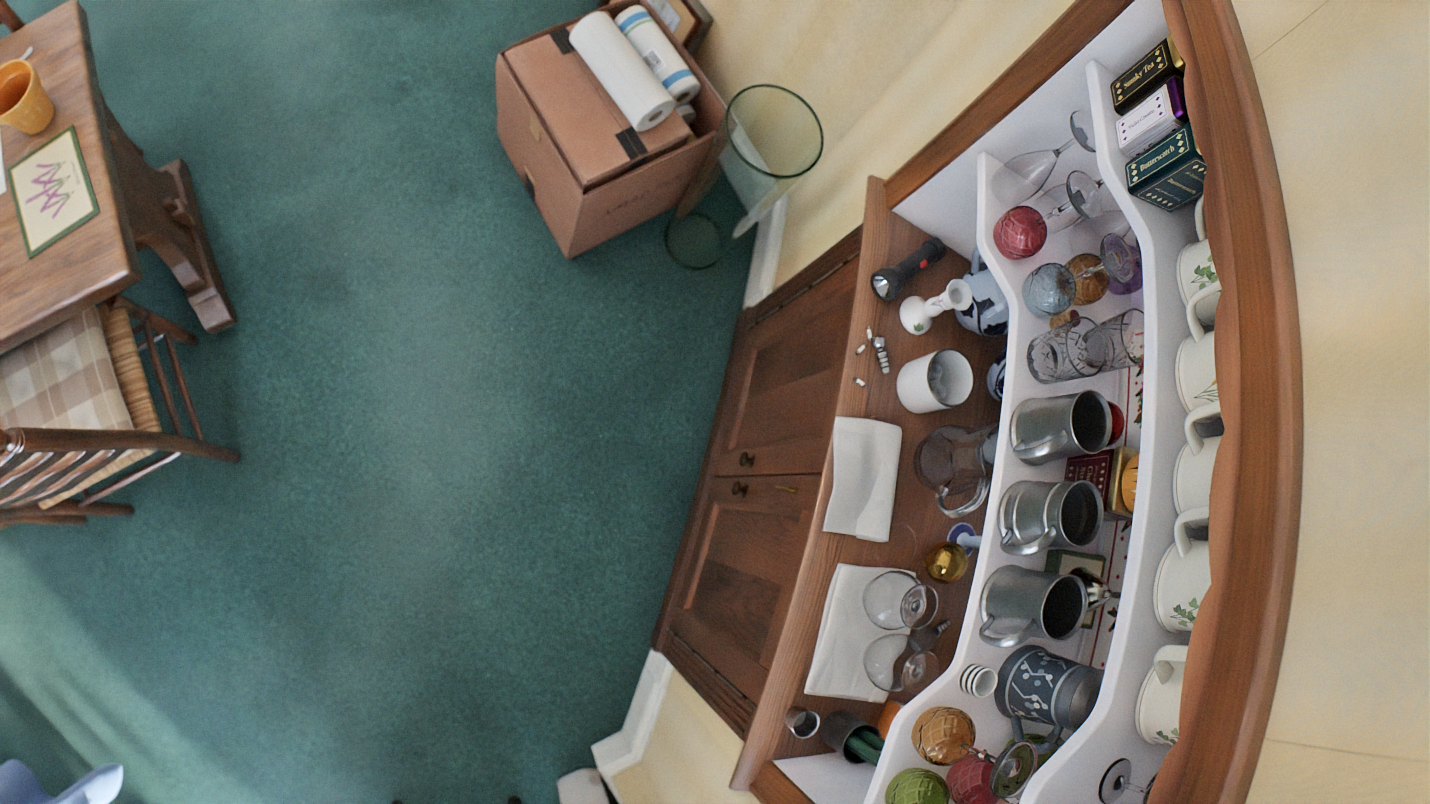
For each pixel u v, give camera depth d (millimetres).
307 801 1389
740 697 962
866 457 952
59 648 1498
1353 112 245
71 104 1283
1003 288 804
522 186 2046
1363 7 231
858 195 1309
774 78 1654
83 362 1316
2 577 1560
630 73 1505
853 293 1151
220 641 1551
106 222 1186
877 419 991
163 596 1586
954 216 1027
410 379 1835
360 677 1535
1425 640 98
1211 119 409
